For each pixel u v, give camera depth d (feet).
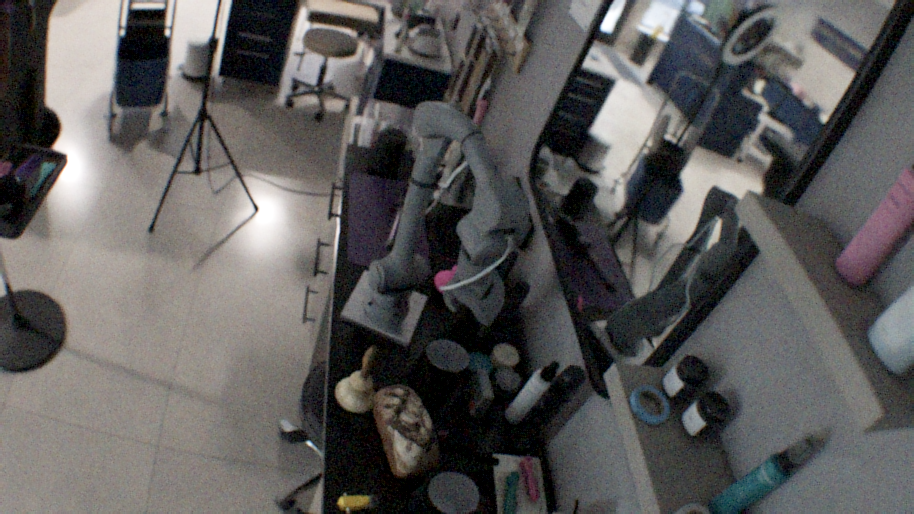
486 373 3.703
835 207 1.869
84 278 6.266
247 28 9.865
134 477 4.794
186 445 5.314
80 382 5.266
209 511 4.882
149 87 8.380
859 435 1.545
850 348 1.259
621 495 2.823
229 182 8.614
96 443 4.860
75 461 4.601
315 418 4.460
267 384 6.273
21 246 6.142
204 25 12.555
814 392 1.808
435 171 3.473
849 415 1.615
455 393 3.834
